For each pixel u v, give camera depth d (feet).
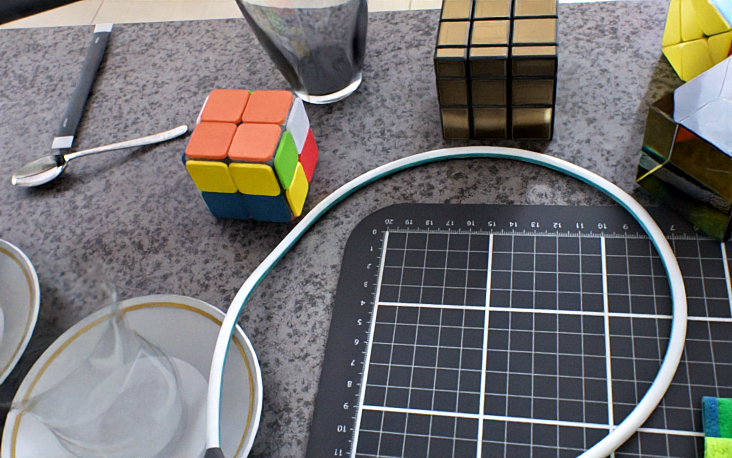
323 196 1.258
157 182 1.347
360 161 1.289
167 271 1.224
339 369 1.053
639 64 1.303
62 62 1.609
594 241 1.100
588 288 1.057
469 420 0.977
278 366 1.085
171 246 1.254
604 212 1.126
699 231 1.078
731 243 1.058
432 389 1.011
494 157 1.240
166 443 1.029
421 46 1.432
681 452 0.906
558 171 1.200
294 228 1.205
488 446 0.952
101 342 1.118
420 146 1.284
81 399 1.090
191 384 1.075
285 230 1.230
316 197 1.259
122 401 1.080
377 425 0.995
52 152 1.445
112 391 1.092
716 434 0.892
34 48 1.658
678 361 0.958
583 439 0.936
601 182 1.144
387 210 1.203
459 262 1.121
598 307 1.037
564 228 1.122
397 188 1.239
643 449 0.916
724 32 1.084
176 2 6.754
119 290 1.219
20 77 1.605
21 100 1.557
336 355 1.067
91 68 1.545
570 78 1.313
